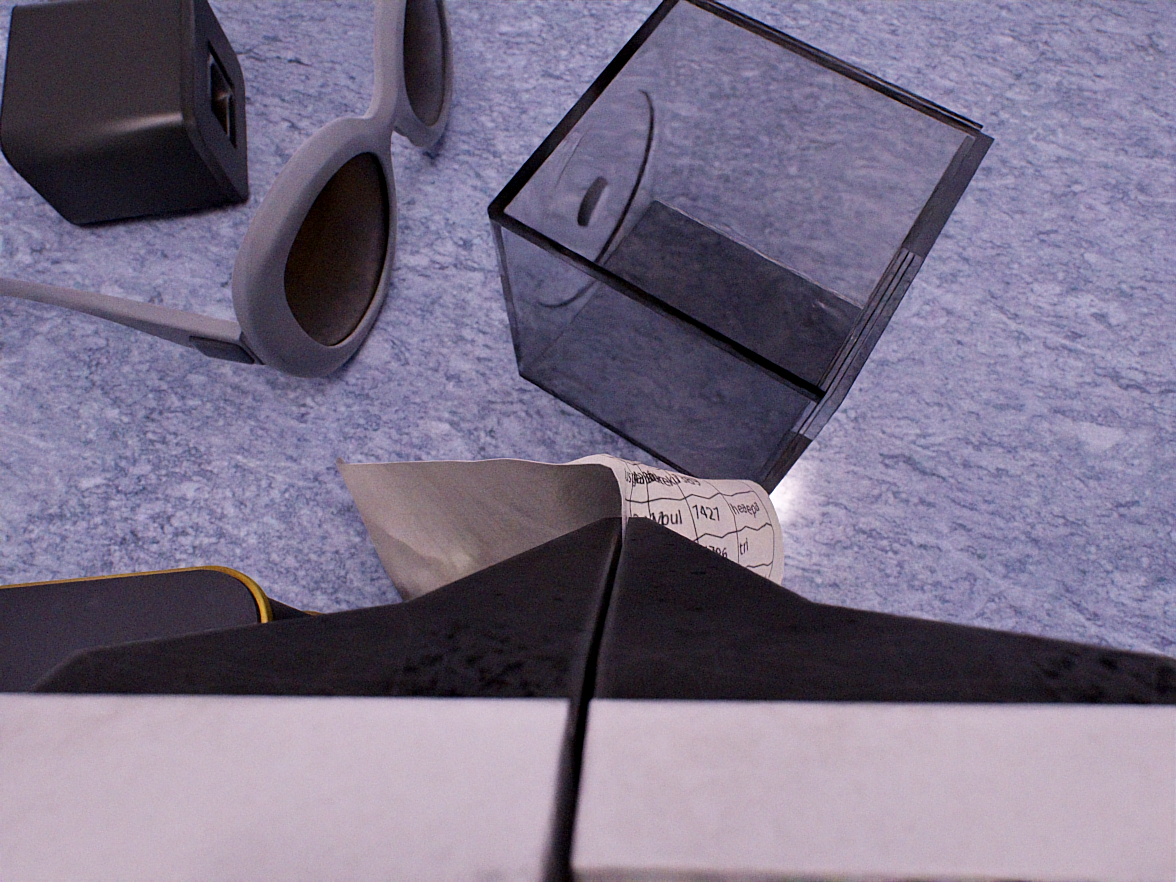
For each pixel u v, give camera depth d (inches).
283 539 8.13
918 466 8.51
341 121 7.39
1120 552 8.19
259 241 6.69
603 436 8.59
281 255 6.91
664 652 2.05
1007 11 10.99
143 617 4.74
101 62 8.52
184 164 8.70
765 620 2.30
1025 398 8.82
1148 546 8.22
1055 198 9.83
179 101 8.34
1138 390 8.87
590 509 4.82
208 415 8.62
